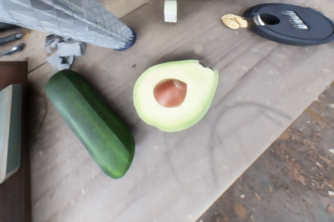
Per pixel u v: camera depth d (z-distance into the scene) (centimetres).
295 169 45.5
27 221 11.4
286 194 42.8
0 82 19.0
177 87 12.5
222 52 17.1
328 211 39.2
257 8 18.3
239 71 15.1
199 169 11.1
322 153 46.2
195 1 24.7
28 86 21.7
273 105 12.5
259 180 45.9
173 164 11.6
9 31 35.9
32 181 13.4
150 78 14.5
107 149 11.1
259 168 47.5
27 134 16.4
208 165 11.1
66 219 11.2
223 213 43.5
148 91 13.6
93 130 12.3
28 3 6.7
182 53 18.4
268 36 15.9
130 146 11.5
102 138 11.8
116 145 11.3
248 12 18.3
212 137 12.1
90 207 11.3
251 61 15.5
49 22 8.3
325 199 40.5
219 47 17.6
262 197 43.6
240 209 43.1
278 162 47.3
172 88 12.4
